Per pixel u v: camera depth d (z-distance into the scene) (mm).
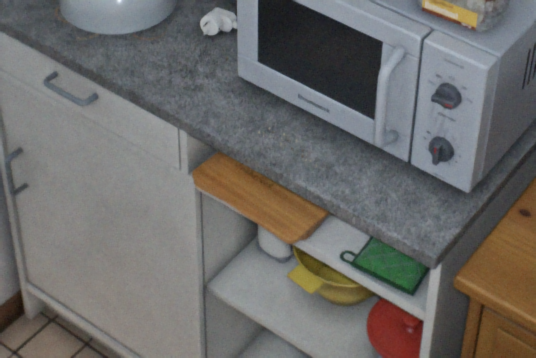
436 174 1728
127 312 2338
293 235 1835
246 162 1786
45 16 2027
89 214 2239
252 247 2240
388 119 1732
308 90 1810
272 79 1849
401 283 1769
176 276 2157
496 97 1642
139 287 2260
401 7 1666
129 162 2064
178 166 1960
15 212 2411
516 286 1646
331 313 2124
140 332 2346
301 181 1734
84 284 2390
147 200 2089
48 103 2120
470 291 1650
